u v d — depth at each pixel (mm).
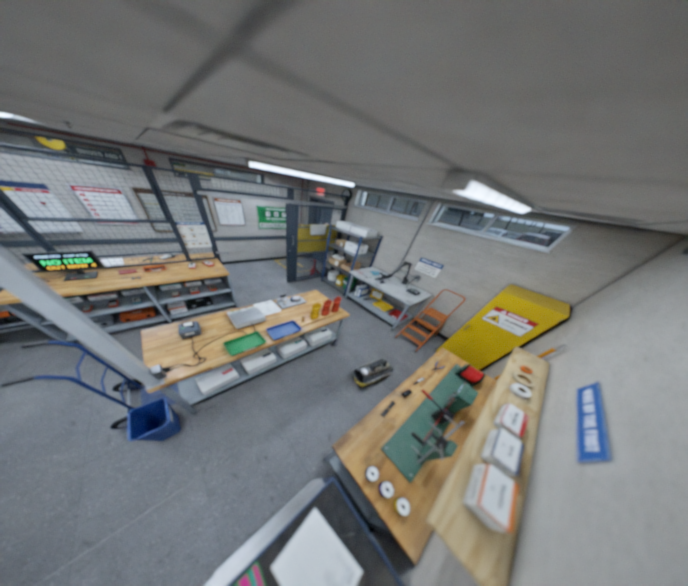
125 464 1422
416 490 995
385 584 713
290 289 4069
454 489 679
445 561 716
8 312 1977
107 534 1153
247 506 1335
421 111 237
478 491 639
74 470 1357
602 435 669
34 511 1184
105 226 3049
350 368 2506
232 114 394
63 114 857
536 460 791
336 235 4474
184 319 2818
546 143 266
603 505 517
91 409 1685
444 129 279
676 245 1473
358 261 4246
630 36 107
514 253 2242
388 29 129
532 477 740
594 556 452
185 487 1368
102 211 2922
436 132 296
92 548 1106
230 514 1293
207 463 1496
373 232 3325
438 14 113
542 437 869
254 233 4561
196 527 1225
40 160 2354
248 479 1453
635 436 597
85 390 1808
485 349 2438
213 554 1149
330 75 194
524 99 178
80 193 2691
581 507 548
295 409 1950
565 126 213
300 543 762
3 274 587
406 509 899
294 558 730
